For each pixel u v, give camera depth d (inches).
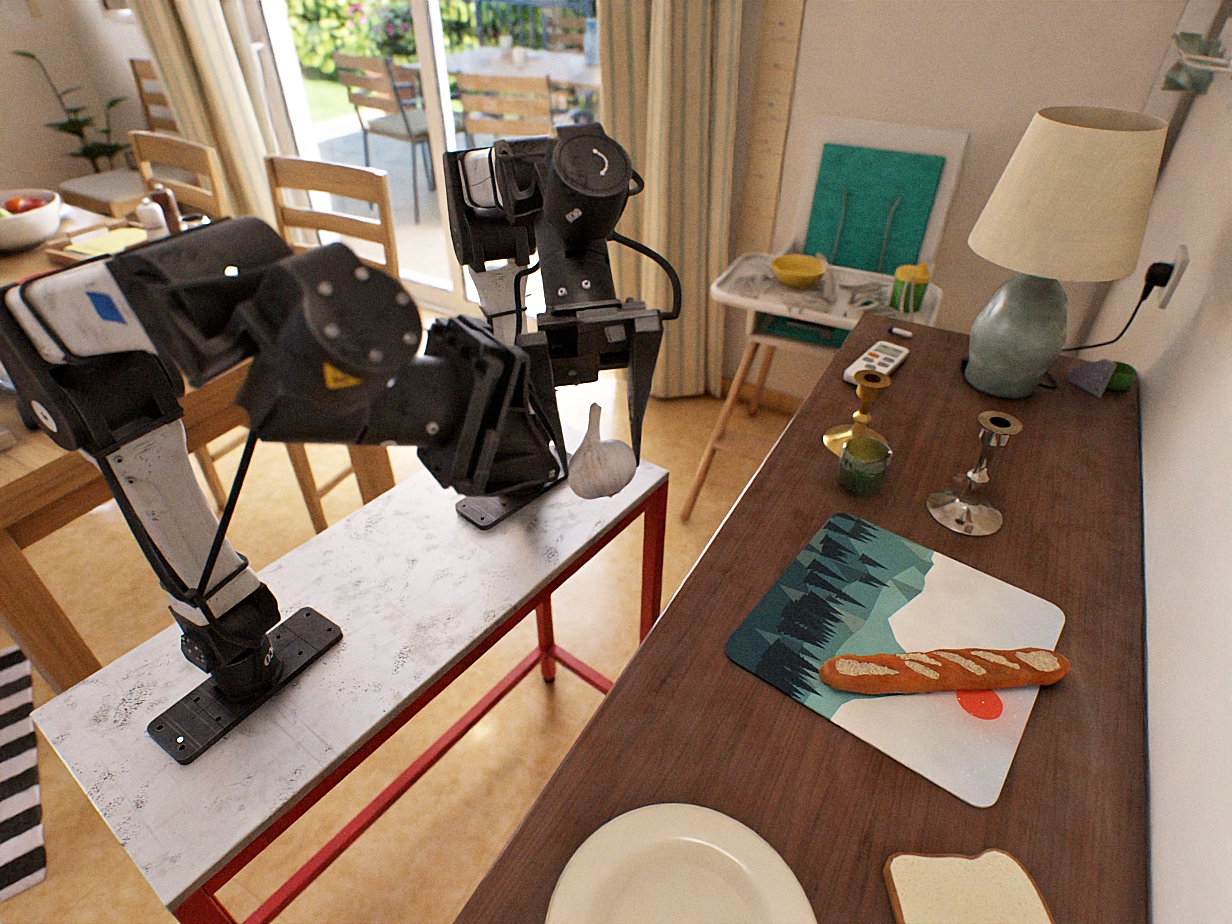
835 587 31.79
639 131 85.05
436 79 102.59
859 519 35.37
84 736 28.91
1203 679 23.60
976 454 39.87
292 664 31.22
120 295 15.17
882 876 22.33
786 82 78.59
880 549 33.70
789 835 23.33
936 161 69.03
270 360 13.89
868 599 31.23
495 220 31.92
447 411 16.78
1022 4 65.60
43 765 59.31
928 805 24.12
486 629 33.33
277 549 79.57
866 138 71.29
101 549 79.56
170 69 118.08
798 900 20.95
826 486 37.62
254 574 27.19
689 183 84.93
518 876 22.33
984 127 72.04
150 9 110.33
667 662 28.74
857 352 49.20
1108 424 42.23
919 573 32.47
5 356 19.85
